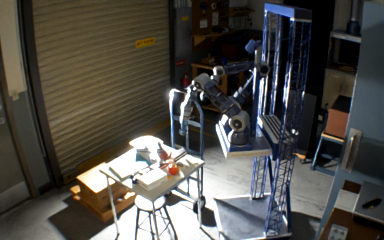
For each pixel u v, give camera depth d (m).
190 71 4.787
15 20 2.254
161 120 4.440
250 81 2.149
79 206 2.902
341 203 1.656
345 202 1.661
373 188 1.655
